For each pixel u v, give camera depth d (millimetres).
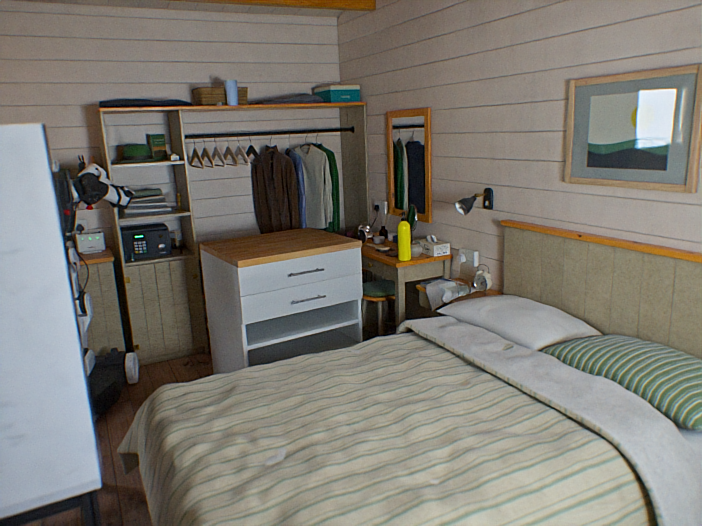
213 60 4267
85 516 1453
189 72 4210
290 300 3176
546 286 2898
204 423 2052
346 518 1515
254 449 1870
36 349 1308
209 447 1889
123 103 3883
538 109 2832
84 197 3234
